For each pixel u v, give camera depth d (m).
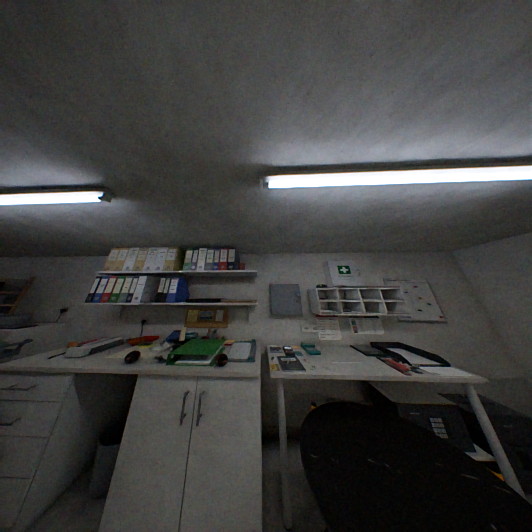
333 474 0.450
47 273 1.706
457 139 0.454
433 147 0.478
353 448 0.527
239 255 1.620
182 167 0.552
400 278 1.477
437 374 0.814
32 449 0.696
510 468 0.680
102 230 1.081
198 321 1.403
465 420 0.928
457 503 0.387
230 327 1.385
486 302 1.335
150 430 0.703
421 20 0.258
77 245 1.400
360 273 1.532
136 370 0.788
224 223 0.977
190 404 0.734
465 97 0.358
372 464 0.477
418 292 1.420
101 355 0.975
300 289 1.495
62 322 1.459
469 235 1.170
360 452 0.513
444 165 0.536
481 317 1.320
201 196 0.713
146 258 1.393
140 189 0.666
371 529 0.344
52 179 0.609
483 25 0.263
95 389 0.923
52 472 0.729
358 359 1.016
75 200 0.658
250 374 0.757
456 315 1.335
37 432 0.719
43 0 0.240
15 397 0.780
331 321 1.363
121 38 0.276
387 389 0.973
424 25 0.263
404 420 0.646
